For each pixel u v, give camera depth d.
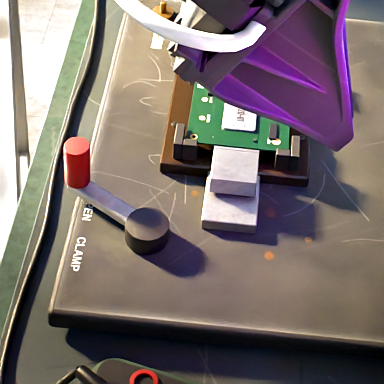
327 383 0.484
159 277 0.500
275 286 0.503
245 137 0.555
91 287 0.492
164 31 0.402
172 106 0.580
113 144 0.564
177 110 0.578
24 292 0.502
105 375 0.437
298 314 0.492
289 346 0.485
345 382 0.485
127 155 0.559
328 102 0.462
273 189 0.551
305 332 0.485
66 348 0.484
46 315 0.497
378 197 0.554
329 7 0.420
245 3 0.403
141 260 0.507
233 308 0.491
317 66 0.450
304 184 0.551
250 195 0.533
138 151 0.562
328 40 0.441
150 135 0.572
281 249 0.521
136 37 0.635
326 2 0.421
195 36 0.403
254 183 0.527
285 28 0.438
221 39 0.406
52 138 0.589
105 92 0.596
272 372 0.485
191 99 0.586
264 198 0.545
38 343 0.485
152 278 0.500
